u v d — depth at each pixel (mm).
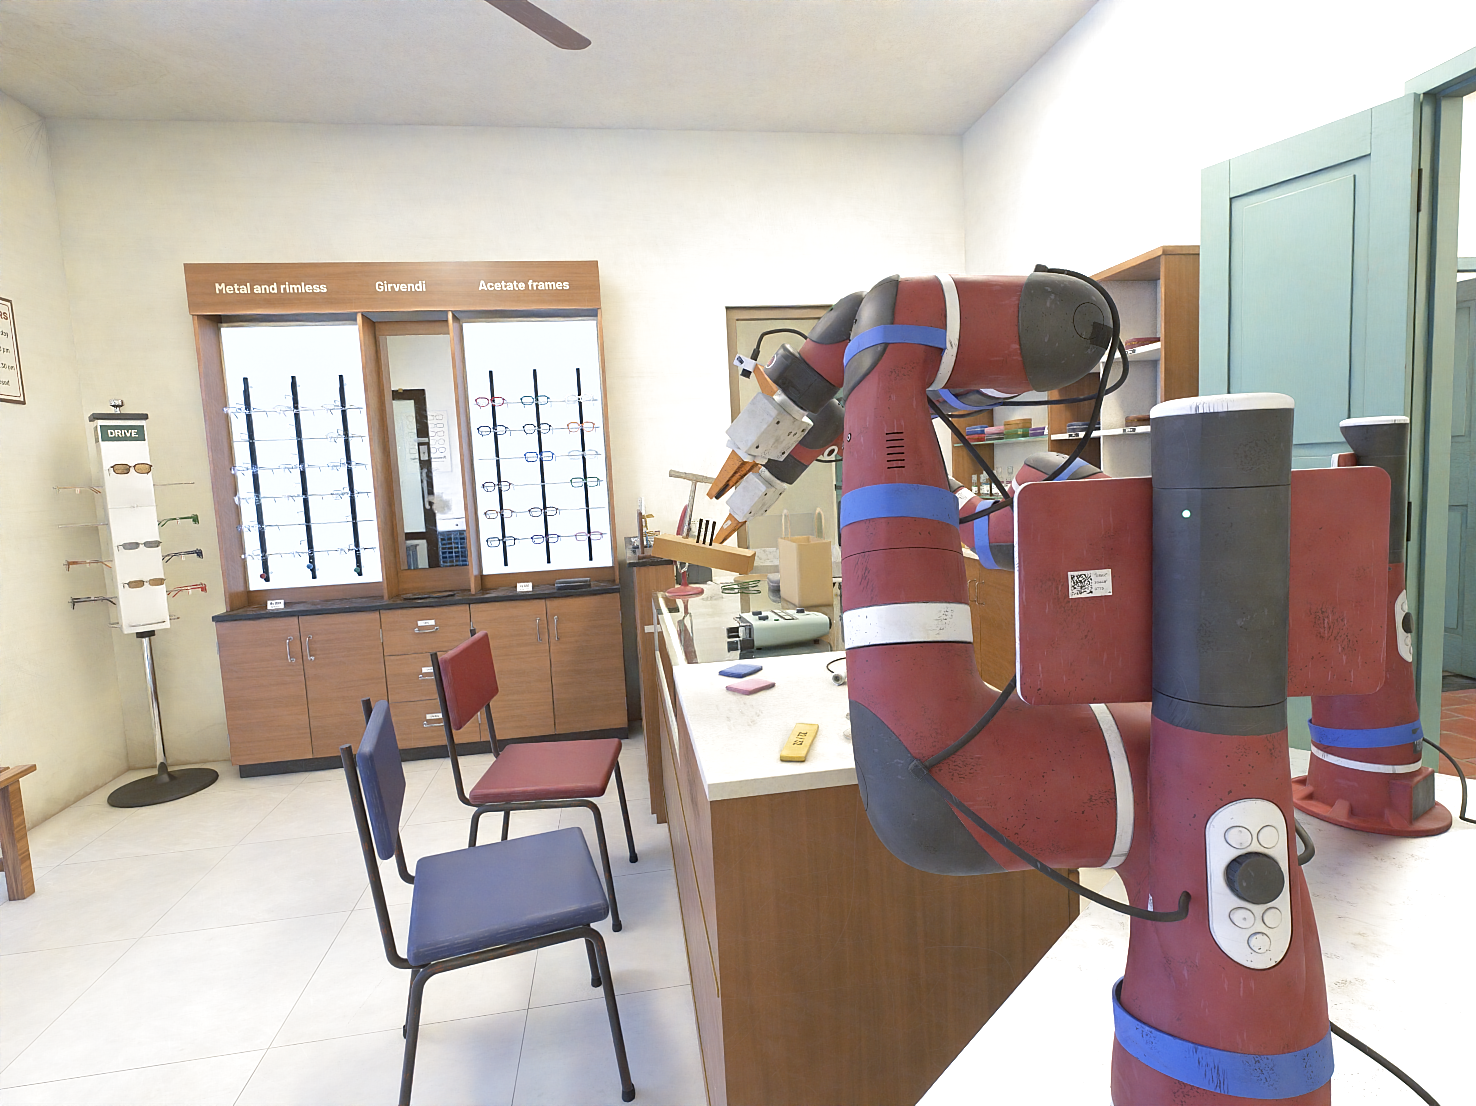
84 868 2811
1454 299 1908
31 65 3095
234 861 2807
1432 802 1190
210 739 3861
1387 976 841
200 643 3815
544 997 1985
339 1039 1870
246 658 3531
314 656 3577
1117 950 907
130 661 3772
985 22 3127
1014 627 3398
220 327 3668
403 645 3636
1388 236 1908
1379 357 1945
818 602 2293
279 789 3469
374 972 2122
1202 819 514
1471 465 4130
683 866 1840
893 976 1104
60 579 3429
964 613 632
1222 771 506
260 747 3574
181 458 3731
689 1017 1885
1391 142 1886
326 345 3744
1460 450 4181
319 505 3801
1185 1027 525
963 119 4008
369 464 3821
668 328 4045
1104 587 548
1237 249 2221
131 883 2683
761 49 3245
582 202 3923
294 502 3782
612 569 4051
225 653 3515
